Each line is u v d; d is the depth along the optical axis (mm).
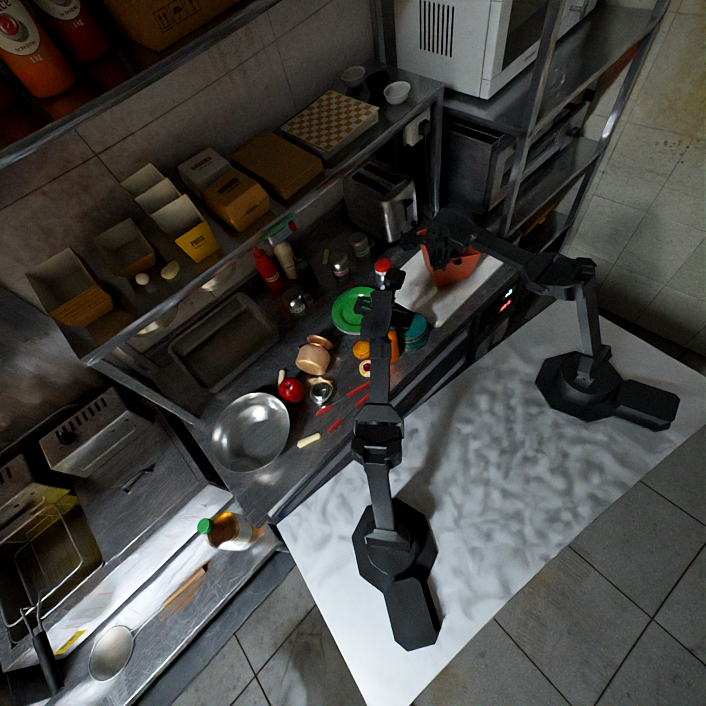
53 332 1124
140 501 1192
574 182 1727
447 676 1488
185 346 1379
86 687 1178
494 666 1477
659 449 1033
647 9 1240
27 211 943
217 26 742
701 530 1563
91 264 1020
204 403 1272
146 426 1299
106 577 1108
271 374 1277
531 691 1432
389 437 765
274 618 1677
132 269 941
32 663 1110
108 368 922
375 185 1390
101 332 891
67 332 911
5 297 1006
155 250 1004
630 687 1398
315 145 1054
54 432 1221
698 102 1291
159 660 1169
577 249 1941
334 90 1217
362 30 1236
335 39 1193
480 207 1417
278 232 1015
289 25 1087
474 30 1067
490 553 985
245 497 1090
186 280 927
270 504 1066
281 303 1427
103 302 882
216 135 1111
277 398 1136
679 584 1499
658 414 1024
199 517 1256
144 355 1316
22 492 1144
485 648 1504
